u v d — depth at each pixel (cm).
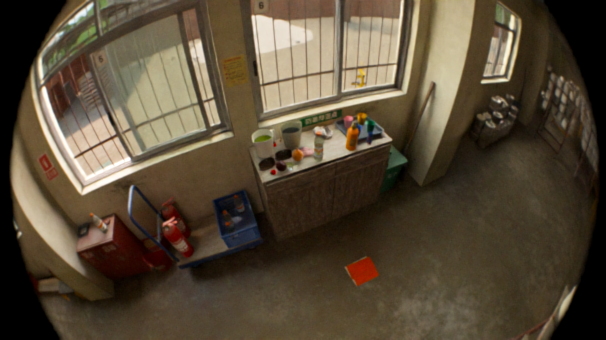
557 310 36.7
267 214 215.1
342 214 229.7
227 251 191.4
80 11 60.1
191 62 131.2
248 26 131.2
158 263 181.4
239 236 185.8
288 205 184.1
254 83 161.3
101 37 85.4
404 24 174.7
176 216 177.5
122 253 157.6
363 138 186.9
